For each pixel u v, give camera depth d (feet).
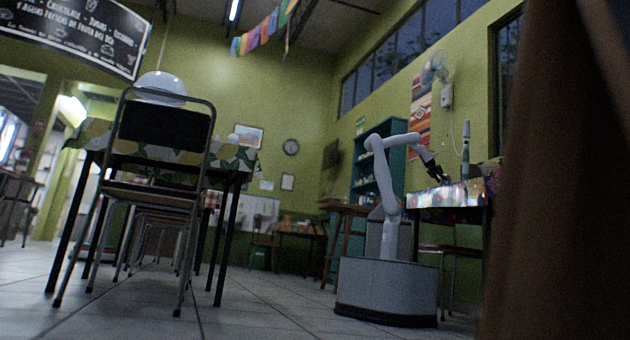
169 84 7.021
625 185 2.661
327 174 24.901
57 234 42.297
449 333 6.692
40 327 3.708
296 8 23.707
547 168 2.503
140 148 6.405
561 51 2.567
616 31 2.024
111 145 5.432
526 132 2.448
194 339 3.945
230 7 23.730
